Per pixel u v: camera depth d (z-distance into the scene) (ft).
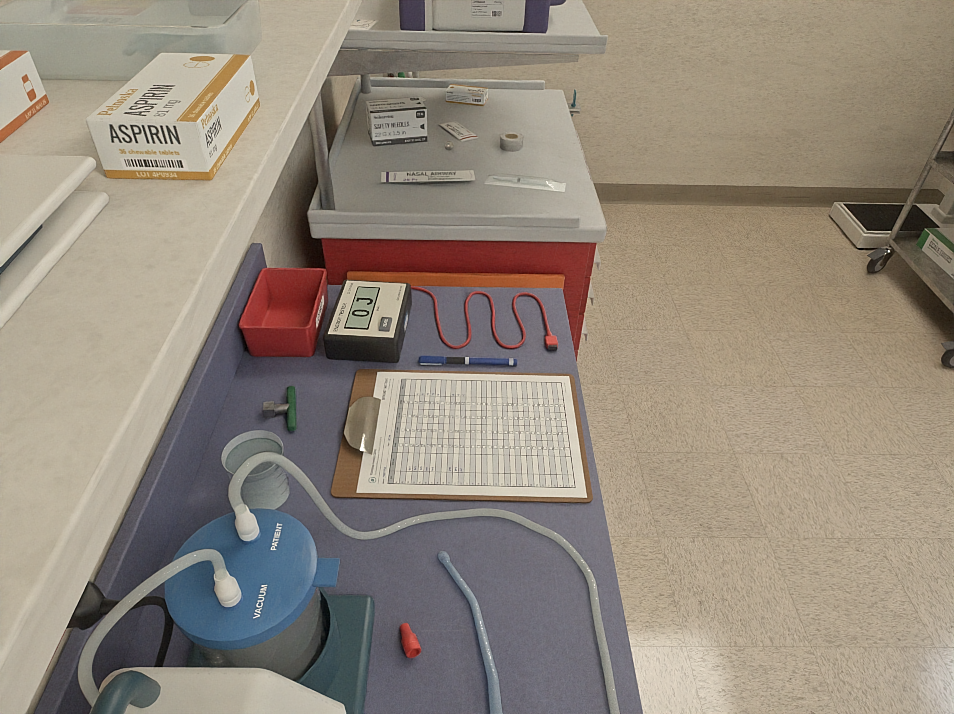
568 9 4.084
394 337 3.100
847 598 5.523
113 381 0.711
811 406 7.237
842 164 10.270
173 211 0.989
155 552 2.308
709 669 5.053
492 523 2.520
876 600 5.515
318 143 3.802
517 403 2.993
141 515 2.208
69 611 0.572
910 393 7.429
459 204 4.206
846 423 7.054
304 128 4.721
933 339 8.175
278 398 3.001
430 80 5.748
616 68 9.294
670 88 9.482
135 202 1.007
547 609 2.263
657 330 8.188
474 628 2.206
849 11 8.828
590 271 4.404
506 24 3.587
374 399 2.965
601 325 8.239
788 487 6.389
